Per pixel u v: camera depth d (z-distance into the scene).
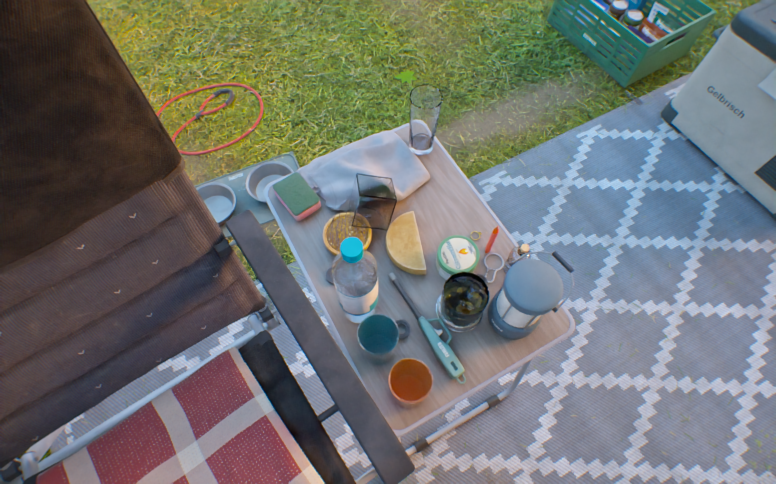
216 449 0.828
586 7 1.850
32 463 0.865
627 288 1.476
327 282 0.958
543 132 1.776
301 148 1.750
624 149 1.730
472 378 0.867
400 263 0.945
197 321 0.886
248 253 0.788
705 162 1.698
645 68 1.835
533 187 1.655
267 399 0.868
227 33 2.047
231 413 0.856
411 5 2.123
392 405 0.846
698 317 1.430
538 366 1.366
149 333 0.849
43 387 0.783
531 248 1.543
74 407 0.838
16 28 0.427
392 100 1.857
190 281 0.816
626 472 1.238
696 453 1.259
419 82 1.901
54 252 0.652
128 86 0.552
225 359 0.912
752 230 1.567
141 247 0.730
